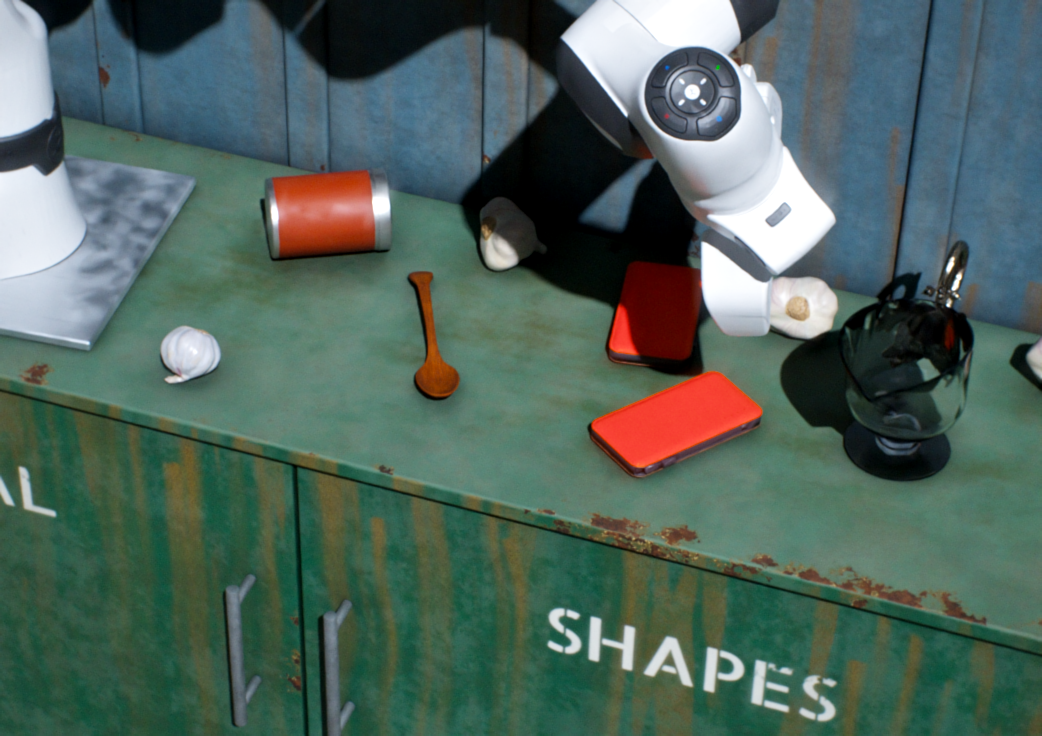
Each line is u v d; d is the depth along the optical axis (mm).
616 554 2149
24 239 2341
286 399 2242
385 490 2196
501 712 2313
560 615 2213
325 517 2241
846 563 2096
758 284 1996
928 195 2294
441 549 2216
